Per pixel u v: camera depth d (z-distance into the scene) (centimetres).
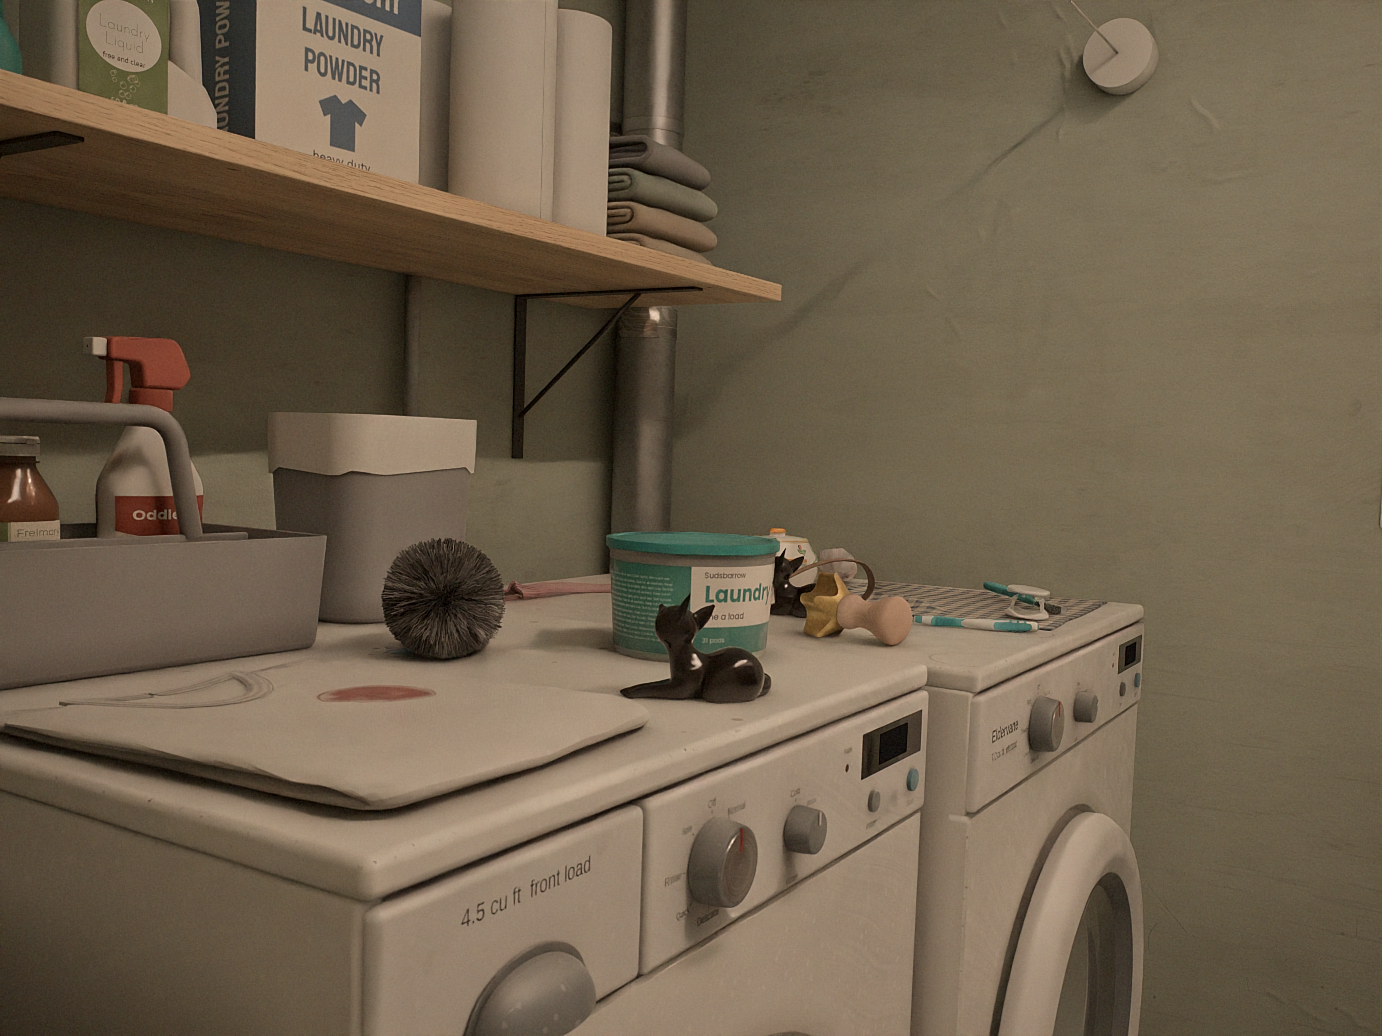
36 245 128.3
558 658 109.4
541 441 200.0
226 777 65.5
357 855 56.3
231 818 61.0
